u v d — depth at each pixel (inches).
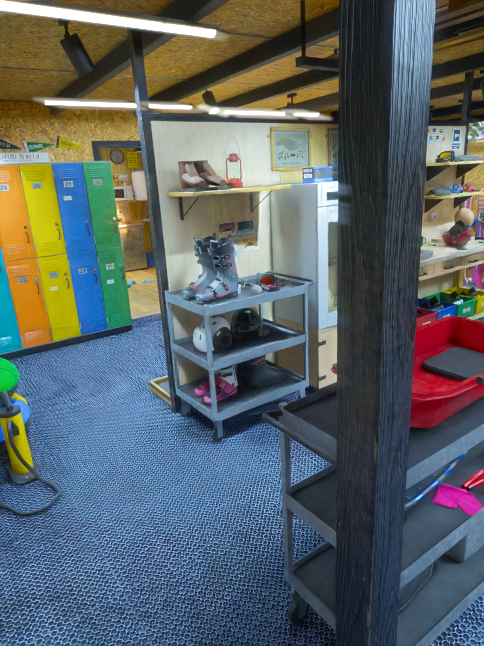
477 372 63.50
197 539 87.26
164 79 166.05
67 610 74.03
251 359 126.54
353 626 38.94
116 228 195.12
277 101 227.27
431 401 52.47
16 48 121.00
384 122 25.78
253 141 129.44
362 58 26.03
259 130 129.76
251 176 131.63
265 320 141.66
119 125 207.67
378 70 25.36
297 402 61.79
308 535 86.62
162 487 102.37
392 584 37.79
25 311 183.45
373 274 28.81
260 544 85.18
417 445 51.88
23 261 178.93
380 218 27.44
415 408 51.84
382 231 27.60
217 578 78.33
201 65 150.74
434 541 55.25
